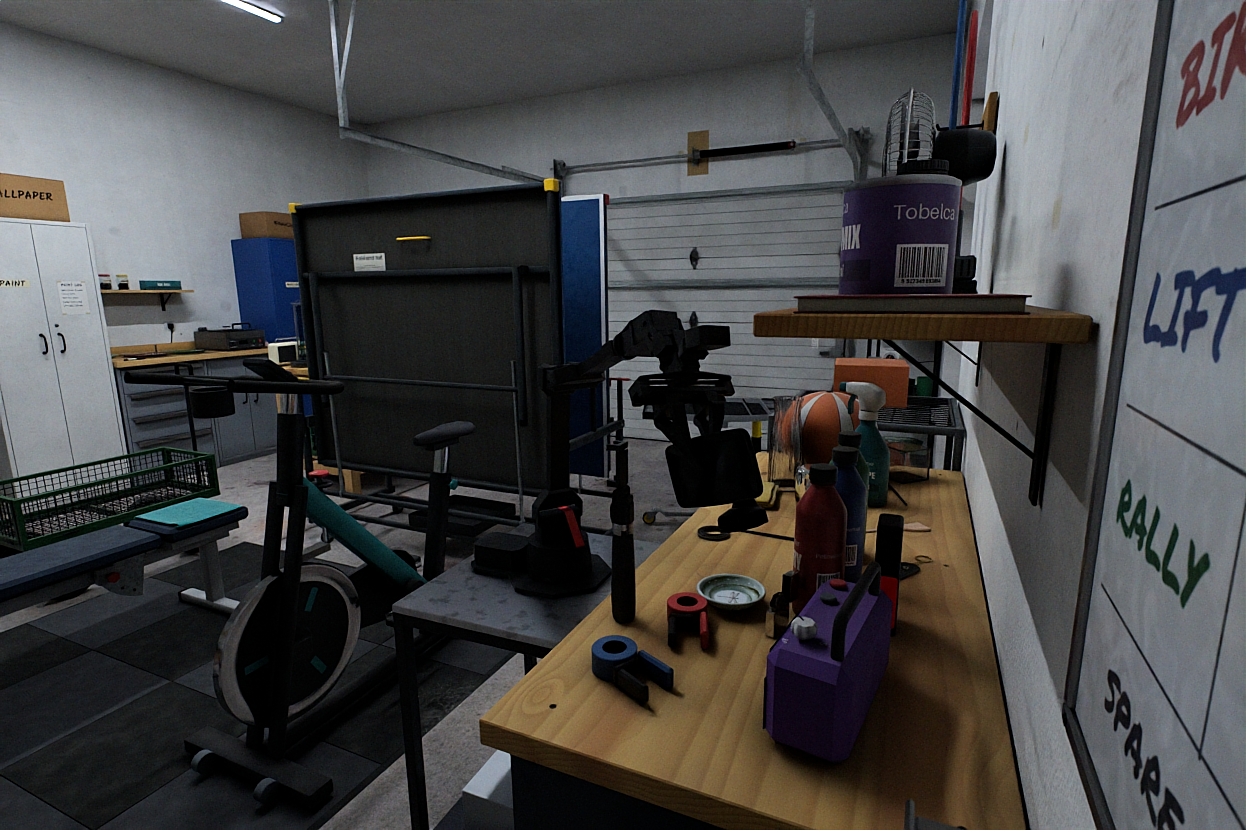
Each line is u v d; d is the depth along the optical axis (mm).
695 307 5372
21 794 1731
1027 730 575
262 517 3878
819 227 4852
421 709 2068
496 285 2788
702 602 852
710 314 5329
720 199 5125
